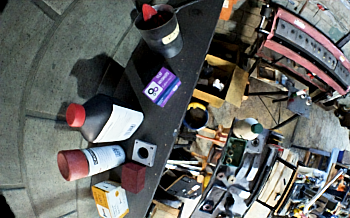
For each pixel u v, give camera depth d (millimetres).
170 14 285
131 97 361
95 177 328
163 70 311
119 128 251
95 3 178
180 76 349
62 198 180
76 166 152
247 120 286
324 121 1275
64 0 103
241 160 343
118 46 330
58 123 196
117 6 243
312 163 1170
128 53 381
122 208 259
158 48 316
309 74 840
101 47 267
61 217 144
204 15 388
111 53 312
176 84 316
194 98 1756
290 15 534
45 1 64
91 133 184
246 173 346
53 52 141
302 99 730
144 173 301
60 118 203
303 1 439
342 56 372
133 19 328
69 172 133
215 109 1725
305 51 638
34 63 106
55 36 130
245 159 353
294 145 1308
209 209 323
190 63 353
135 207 287
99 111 183
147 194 293
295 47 662
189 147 1661
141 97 356
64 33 148
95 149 234
